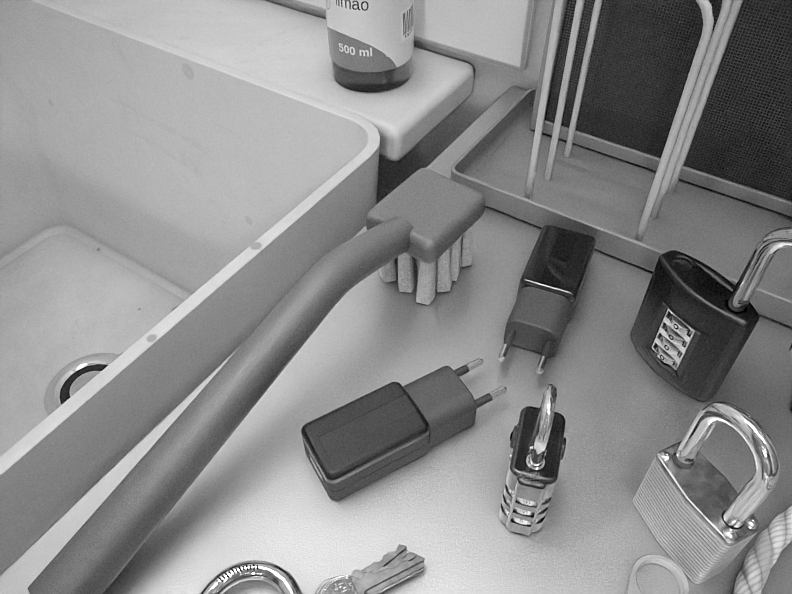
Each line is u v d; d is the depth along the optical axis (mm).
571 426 313
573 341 348
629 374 333
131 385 339
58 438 311
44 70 673
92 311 769
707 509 244
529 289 346
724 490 249
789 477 295
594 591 263
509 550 274
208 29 569
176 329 350
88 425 325
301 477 298
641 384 329
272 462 303
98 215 797
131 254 808
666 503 261
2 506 300
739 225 403
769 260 261
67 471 327
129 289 792
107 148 692
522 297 344
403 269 359
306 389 329
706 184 423
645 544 275
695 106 352
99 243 840
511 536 278
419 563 266
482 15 493
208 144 588
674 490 253
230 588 265
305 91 499
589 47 395
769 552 263
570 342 347
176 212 689
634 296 369
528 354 342
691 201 418
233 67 526
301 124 505
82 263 823
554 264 355
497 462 301
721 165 440
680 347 313
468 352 344
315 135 504
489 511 286
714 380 308
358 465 278
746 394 324
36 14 622
